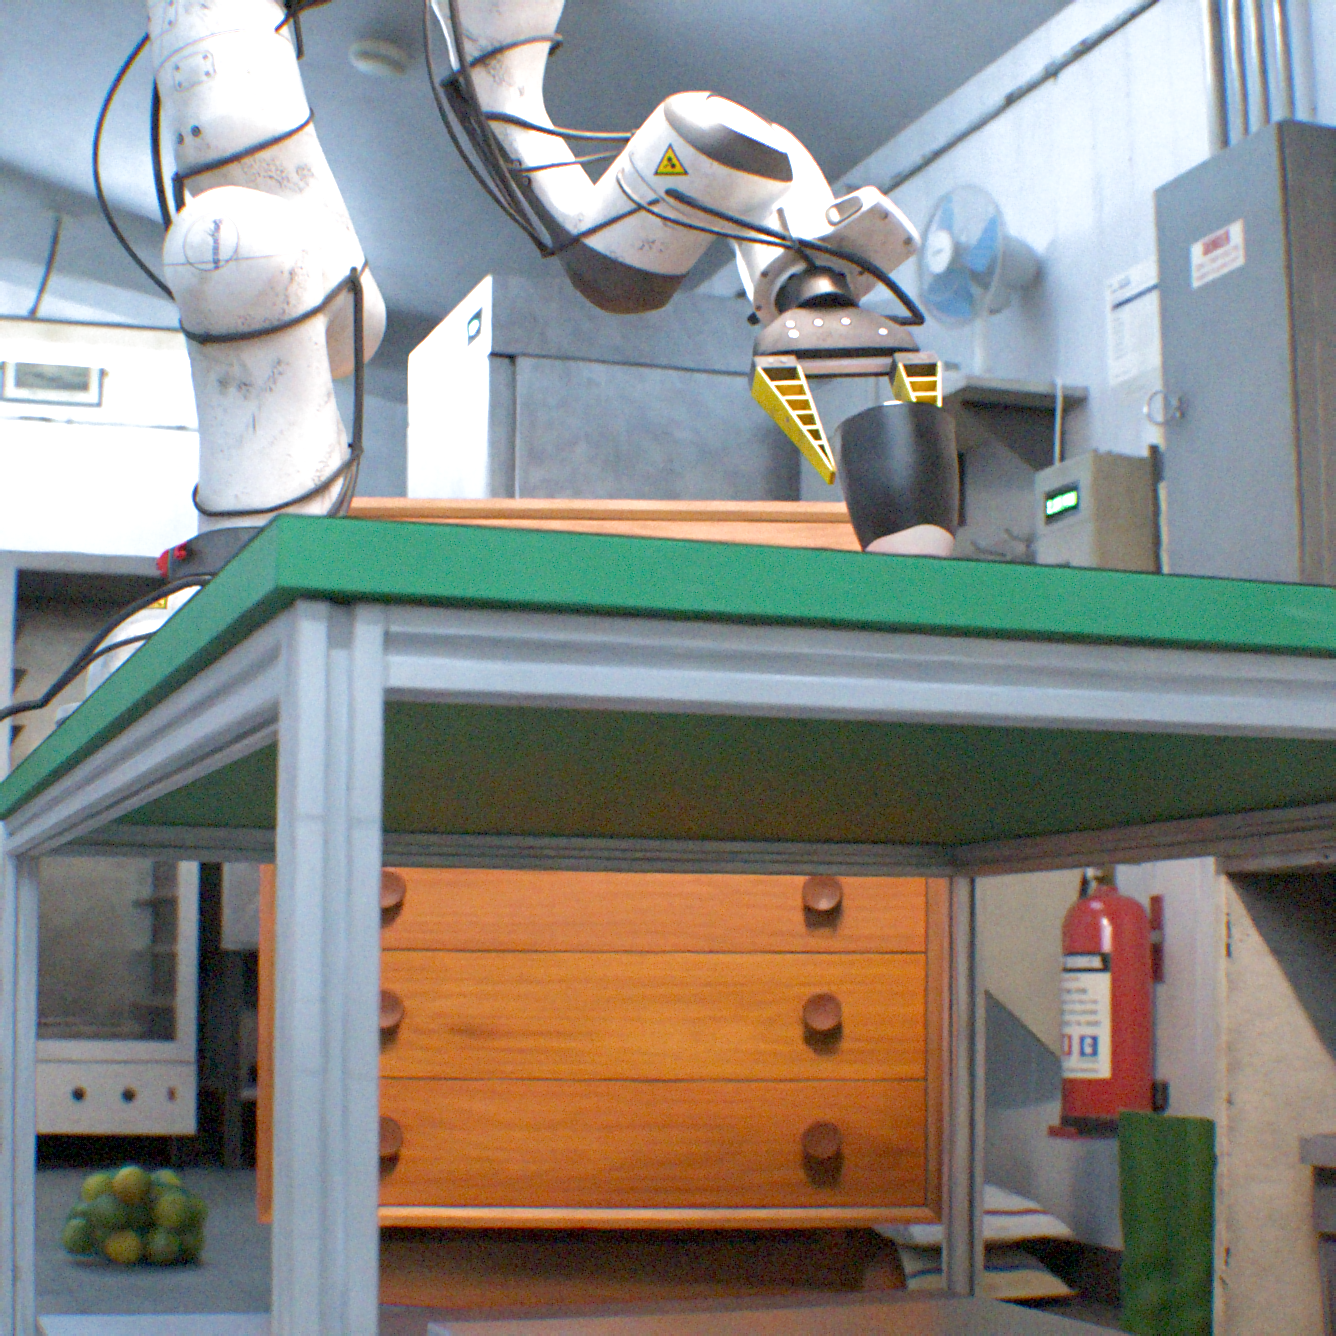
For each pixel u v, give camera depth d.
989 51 4.542
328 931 0.878
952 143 4.726
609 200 1.799
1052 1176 4.168
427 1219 2.762
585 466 5.007
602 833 2.345
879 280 1.770
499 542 0.898
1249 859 2.622
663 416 5.075
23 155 6.304
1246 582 1.004
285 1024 0.871
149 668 1.194
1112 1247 3.951
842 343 1.723
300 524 0.874
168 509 7.544
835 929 2.824
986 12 4.393
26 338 6.683
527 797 1.876
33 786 1.828
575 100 5.214
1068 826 2.219
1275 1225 2.644
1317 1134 2.615
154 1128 6.583
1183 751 1.474
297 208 1.822
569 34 4.899
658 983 2.811
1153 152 3.988
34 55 5.608
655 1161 2.785
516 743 1.439
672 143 1.760
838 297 1.751
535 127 1.839
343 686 0.890
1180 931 3.812
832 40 4.656
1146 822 2.163
